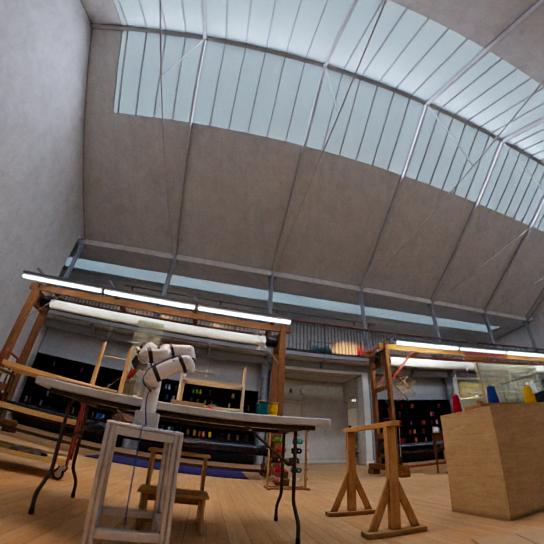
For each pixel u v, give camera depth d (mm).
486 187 8997
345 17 5388
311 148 8349
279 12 5587
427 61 6153
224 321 4990
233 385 2008
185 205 8944
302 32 6115
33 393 6428
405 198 9268
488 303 11783
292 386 9540
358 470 5768
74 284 4149
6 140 4620
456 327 13831
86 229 9006
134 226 9127
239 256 9944
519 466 1482
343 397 9701
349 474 2041
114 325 7511
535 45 4573
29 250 6227
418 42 5648
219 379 8105
